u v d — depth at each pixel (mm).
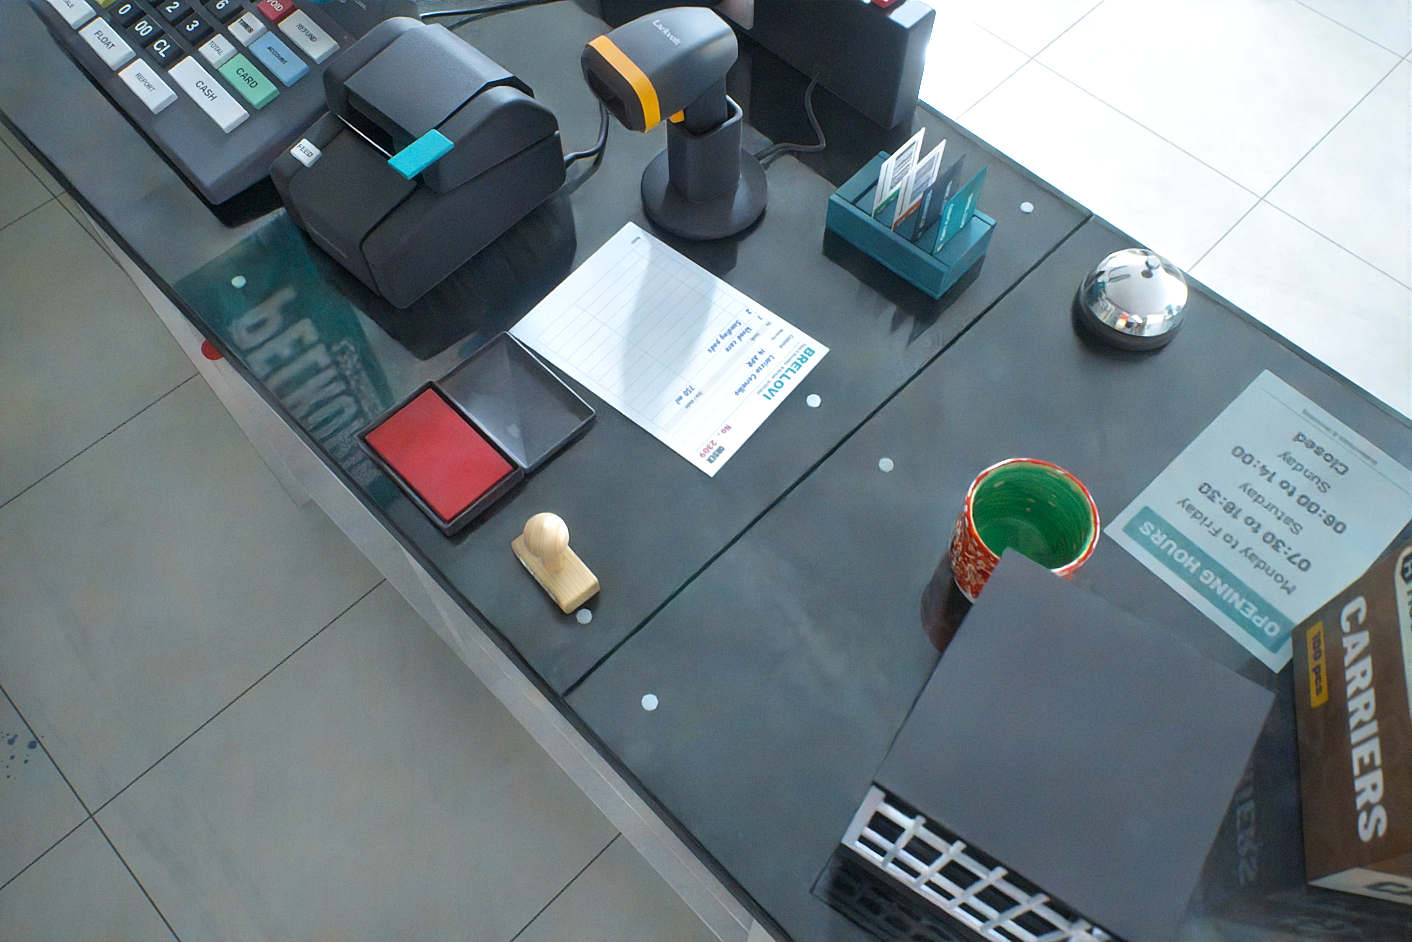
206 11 996
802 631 766
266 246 933
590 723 735
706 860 702
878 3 896
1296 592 778
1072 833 508
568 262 924
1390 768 605
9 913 1635
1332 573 785
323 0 921
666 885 1651
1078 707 537
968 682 543
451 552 796
